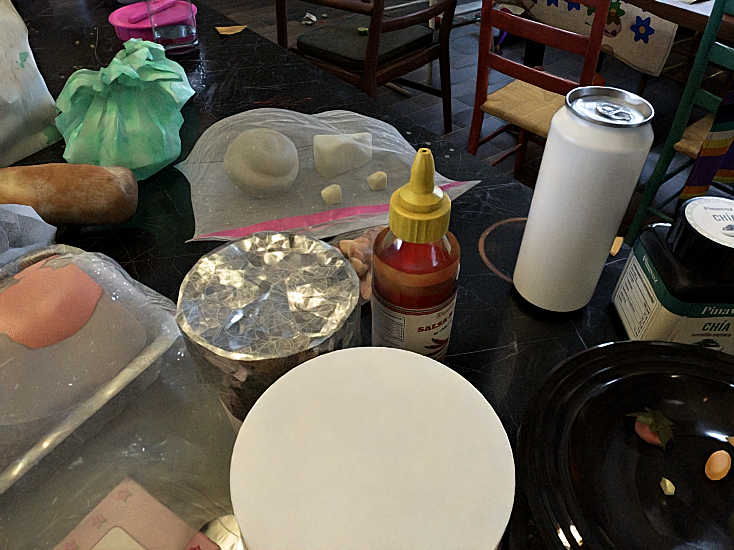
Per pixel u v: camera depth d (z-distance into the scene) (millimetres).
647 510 285
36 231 431
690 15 1580
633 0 1696
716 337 366
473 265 475
